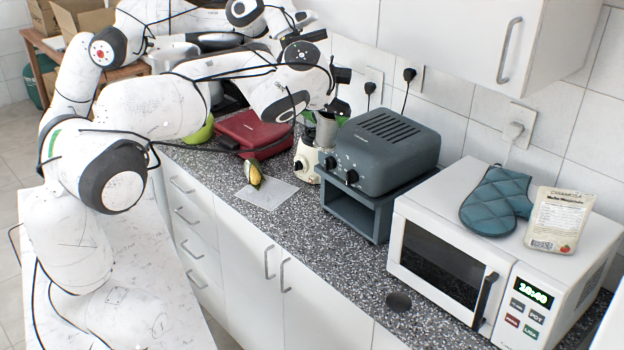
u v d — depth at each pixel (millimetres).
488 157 1591
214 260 2122
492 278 1165
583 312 1355
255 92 1057
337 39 1894
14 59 4228
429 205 1326
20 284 2651
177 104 864
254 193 1807
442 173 1448
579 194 1105
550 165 1446
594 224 1269
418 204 1330
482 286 1183
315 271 1526
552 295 1100
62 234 819
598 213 1391
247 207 1744
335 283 1468
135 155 805
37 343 1356
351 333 1529
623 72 1218
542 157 1455
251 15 1386
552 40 1096
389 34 1314
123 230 1739
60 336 1376
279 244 1630
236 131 1981
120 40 1443
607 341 796
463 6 1131
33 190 1921
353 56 1865
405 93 1746
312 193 1814
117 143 794
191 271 2381
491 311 1245
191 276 2406
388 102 1819
